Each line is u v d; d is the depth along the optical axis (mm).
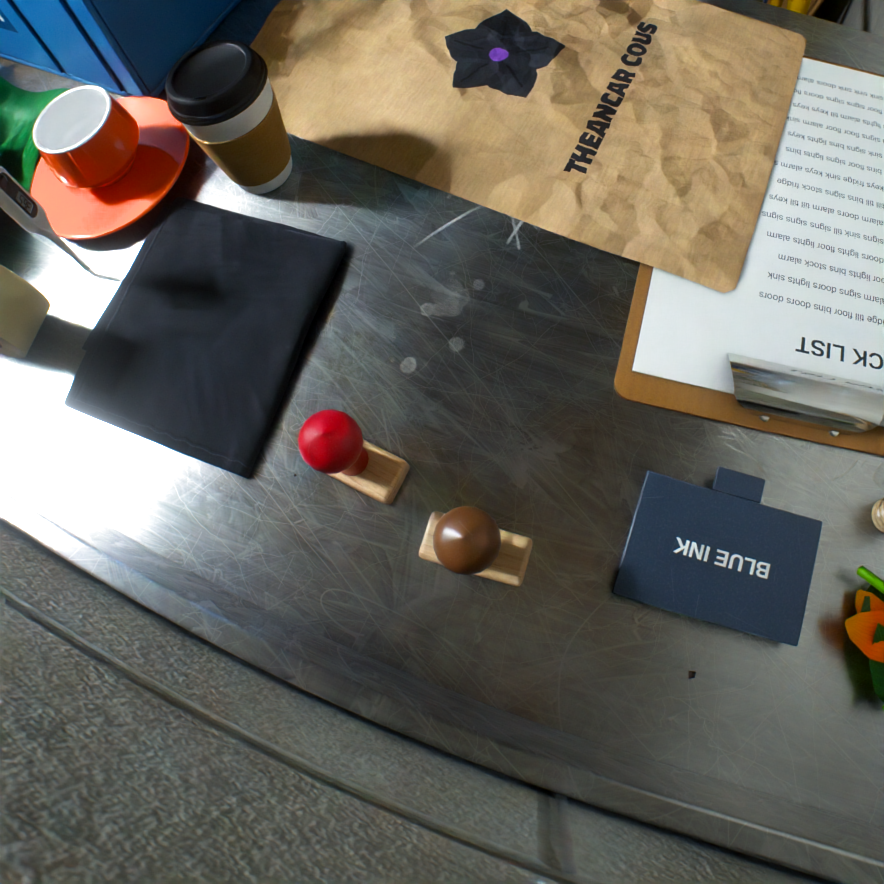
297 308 409
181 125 480
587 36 539
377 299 422
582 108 499
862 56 531
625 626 323
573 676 311
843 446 365
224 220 447
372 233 447
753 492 343
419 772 201
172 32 509
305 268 425
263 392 383
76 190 456
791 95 499
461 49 533
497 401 388
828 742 287
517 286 426
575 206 454
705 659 312
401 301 421
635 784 227
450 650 318
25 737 116
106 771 118
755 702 300
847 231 437
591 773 227
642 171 466
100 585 263
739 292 416
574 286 425
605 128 489
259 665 247
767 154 469
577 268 432
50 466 364
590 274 429
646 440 374
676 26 543
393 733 238
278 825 127
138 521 349
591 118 494
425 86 513
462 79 516
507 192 461
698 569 324
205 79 381
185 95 373
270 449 373
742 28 541
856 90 504
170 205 456
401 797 172
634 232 440
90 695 150
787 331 401
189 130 393
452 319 415
